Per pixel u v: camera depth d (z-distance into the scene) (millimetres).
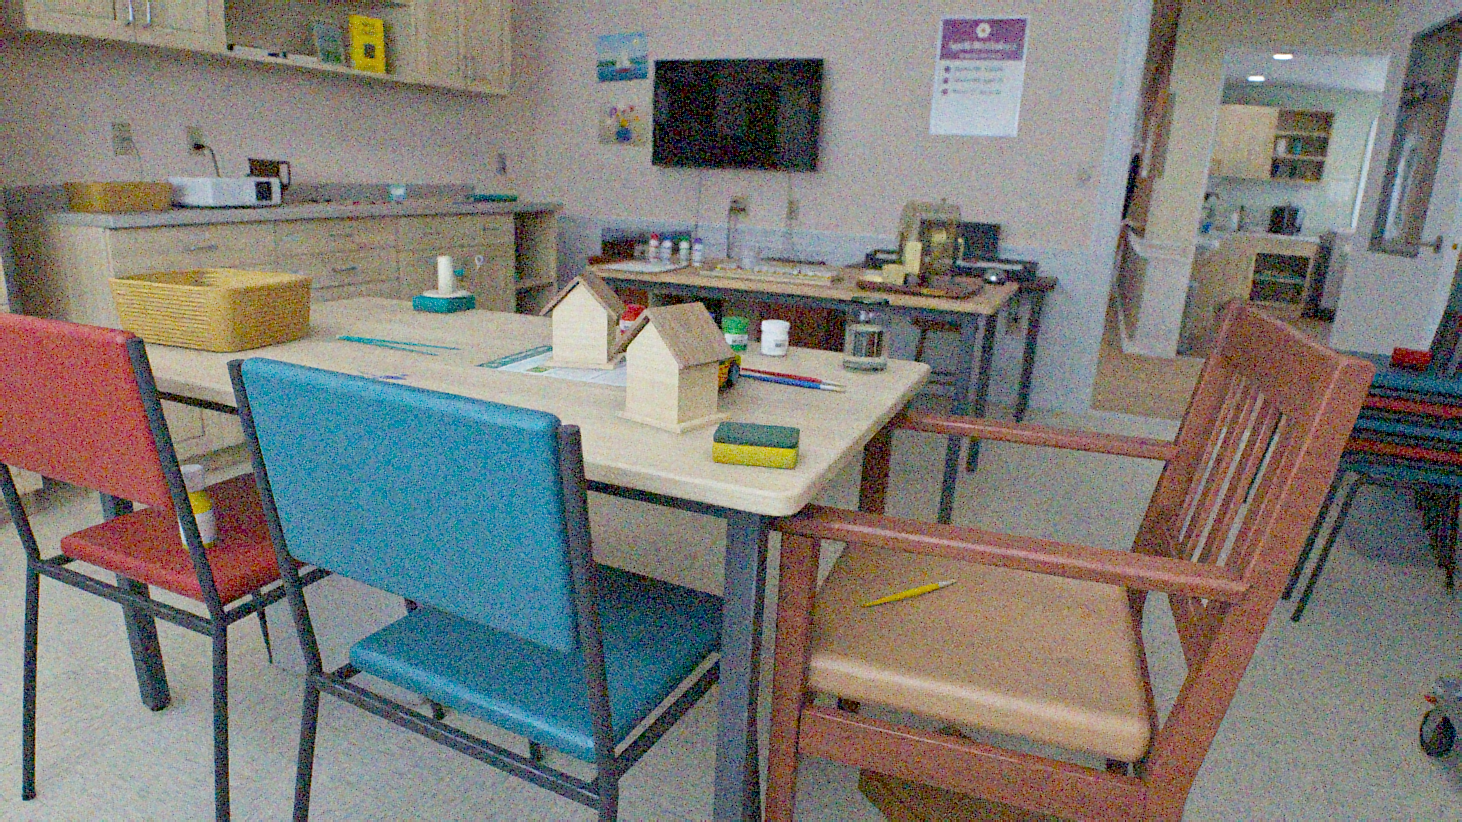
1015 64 4050
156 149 3046
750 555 969
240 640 1894
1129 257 8051
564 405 1167
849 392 1321
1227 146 9094
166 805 1375
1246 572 856
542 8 4942
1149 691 1161
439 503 811
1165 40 6997
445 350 1486
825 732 1086
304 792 1081
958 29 4108
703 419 1102
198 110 3172
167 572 1222
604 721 833
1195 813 1495
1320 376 842
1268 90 9052
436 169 4440
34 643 1320
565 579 779
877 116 4370
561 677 1025
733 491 893
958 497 3057
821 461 983
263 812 1383
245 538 1348
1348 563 2619
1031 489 3176
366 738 1594
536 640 825
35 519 2445
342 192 3838
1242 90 9152
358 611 1664
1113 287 11041
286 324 1490
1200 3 5466
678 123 4628
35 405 1111
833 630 1168
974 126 4197
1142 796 963
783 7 4409
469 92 4241
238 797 1411
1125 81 3875
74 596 2024
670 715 1027
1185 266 5916
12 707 1583
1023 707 1024
